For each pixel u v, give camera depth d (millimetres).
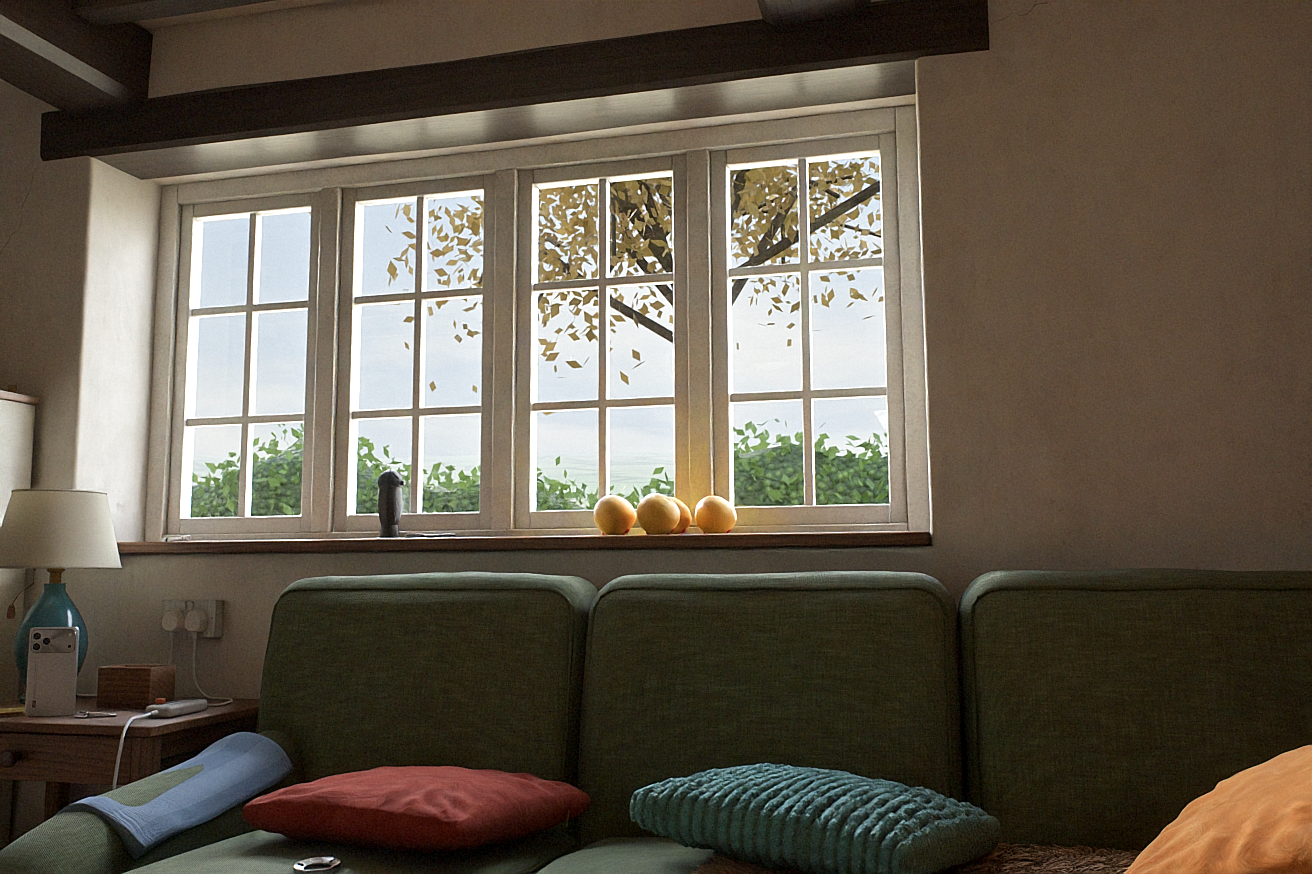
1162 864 1293
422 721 2166
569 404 2794
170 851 1823
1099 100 2266
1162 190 2216
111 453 2934
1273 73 2187
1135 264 2213
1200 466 2142
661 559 2394
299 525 2942
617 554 2421
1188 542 2133
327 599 2323
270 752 2114
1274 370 2128
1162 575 1958
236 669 2627
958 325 2288
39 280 2901
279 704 2268
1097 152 2256
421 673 2202
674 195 2774
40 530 2476
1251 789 1347
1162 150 2224
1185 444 2153
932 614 2011
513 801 1763
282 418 3000
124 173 3017
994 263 2284
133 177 3049
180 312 3110
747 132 2725
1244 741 1804
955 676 2005
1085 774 1852
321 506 2910
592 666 2148
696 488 2659
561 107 2611
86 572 2764
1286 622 1854
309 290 3012
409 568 2542
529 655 2170
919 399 2548
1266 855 1175
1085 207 2250
